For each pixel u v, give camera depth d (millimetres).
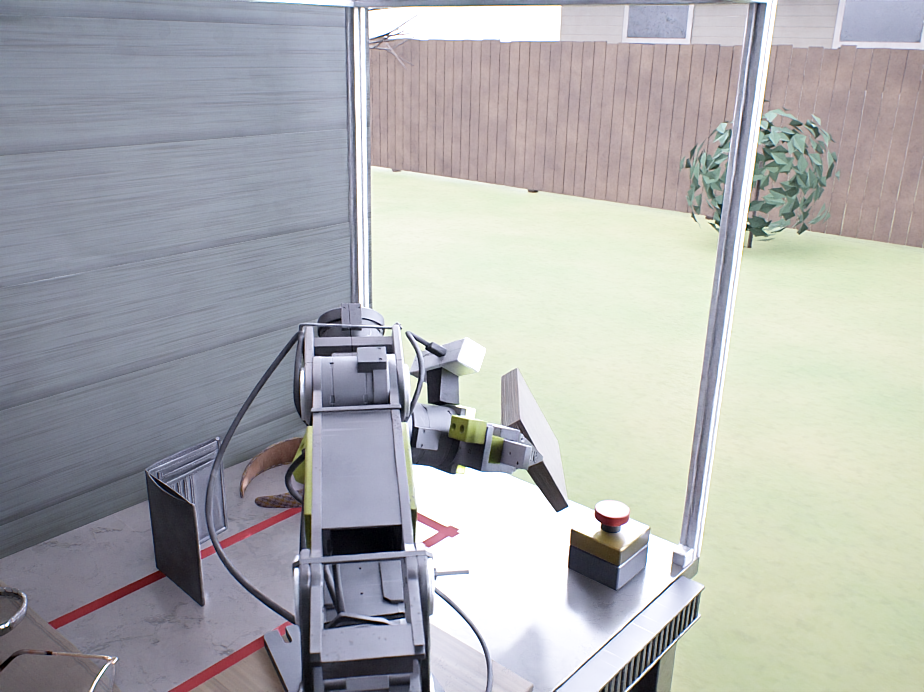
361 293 1305
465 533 1067
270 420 1395
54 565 983
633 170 9457
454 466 781
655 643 906
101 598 927
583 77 9568
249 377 1340
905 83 7552
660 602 948
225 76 1182
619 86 9315
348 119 1224
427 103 11108
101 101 1056
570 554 992
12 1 952
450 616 912
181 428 1263
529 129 10199
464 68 10589
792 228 8499
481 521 1094
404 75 11241
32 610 904
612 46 9251
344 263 1441
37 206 1026
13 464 1078
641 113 9228
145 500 1244
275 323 1355
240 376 1326
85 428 1143
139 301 1161
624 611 927
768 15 815
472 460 753
